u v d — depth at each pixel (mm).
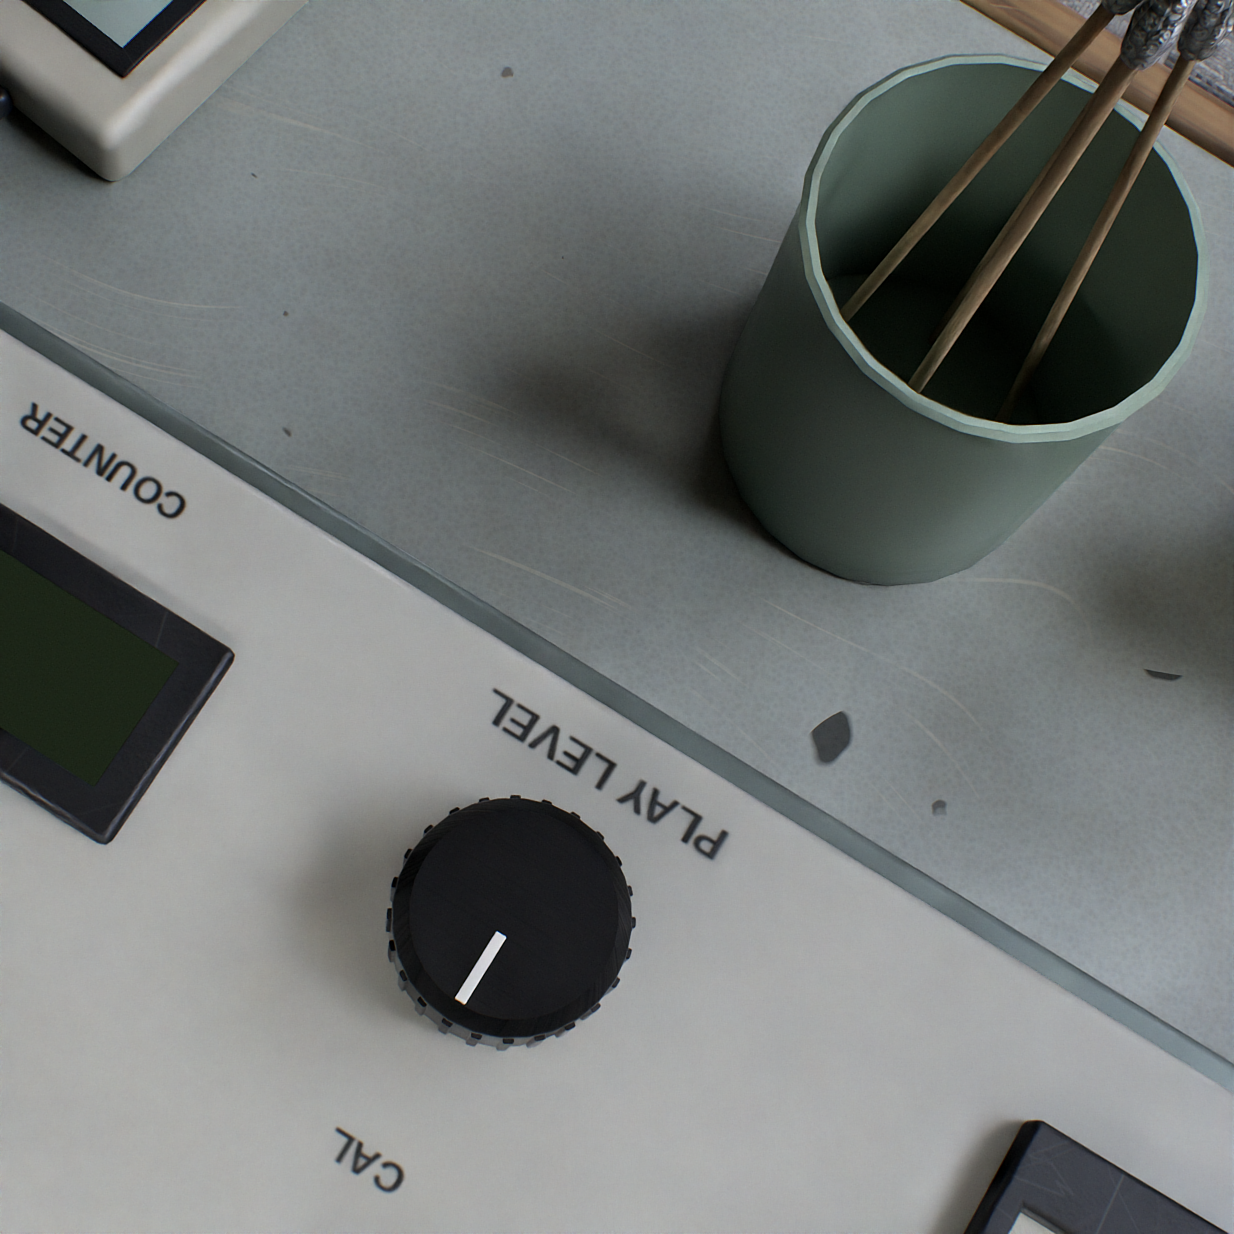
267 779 197
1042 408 377
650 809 201
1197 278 304
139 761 194
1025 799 364
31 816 194
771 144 391
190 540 202
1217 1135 199
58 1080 188
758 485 359
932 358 316
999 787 364
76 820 192
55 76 358
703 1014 196
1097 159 322
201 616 200
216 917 193
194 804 196
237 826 196
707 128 390
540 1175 191
